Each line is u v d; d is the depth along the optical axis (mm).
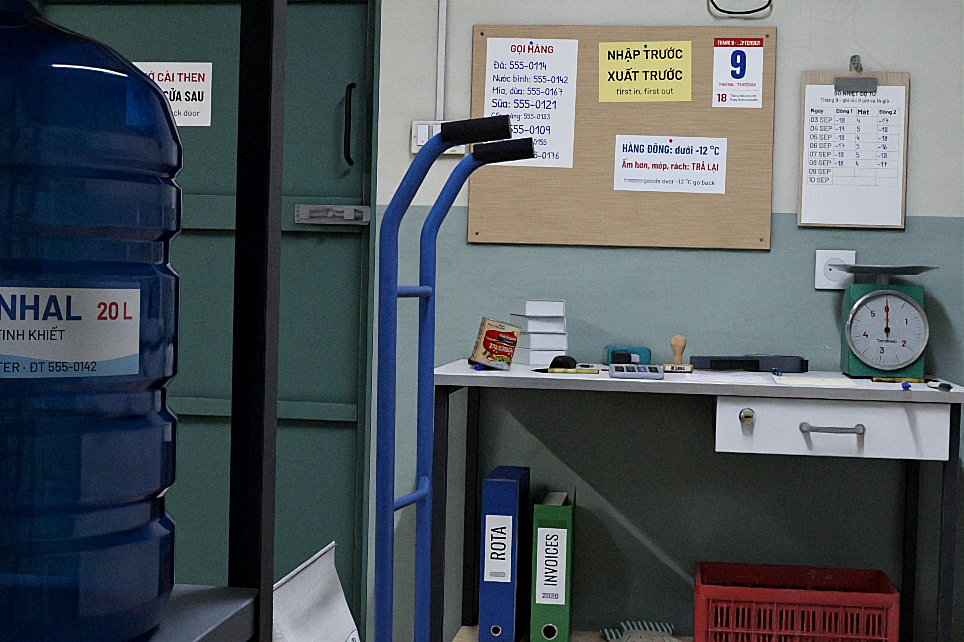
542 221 3332
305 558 3582
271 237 1129
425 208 3378
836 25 3250
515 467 3298
